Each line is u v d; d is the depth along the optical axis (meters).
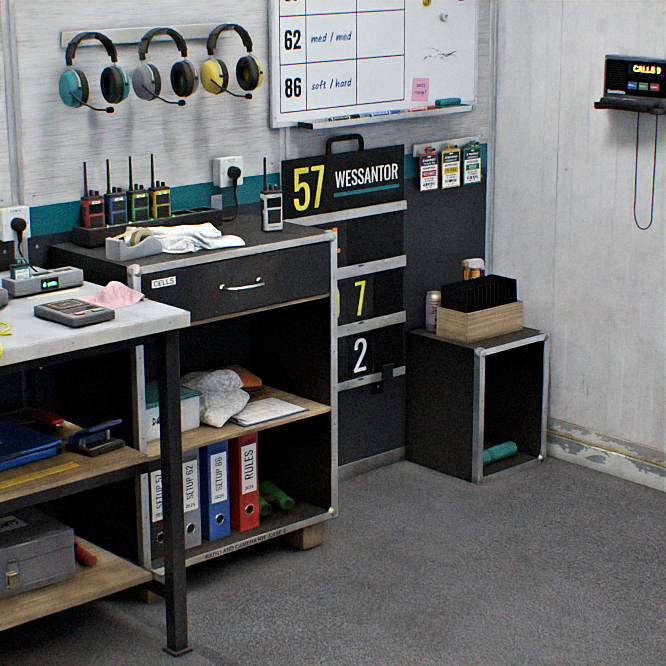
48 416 4.054
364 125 5.025
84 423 4.331
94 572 4.027
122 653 4.022
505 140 5.422
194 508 4.413
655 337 5.095
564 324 5.369
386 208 5.093
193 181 4.606
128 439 4.179
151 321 3.714
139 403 4.115
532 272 5.436
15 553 3.869
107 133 4.374
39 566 3.923
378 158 5.041
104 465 3.860
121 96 4.245
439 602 4.314
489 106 5.399
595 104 4.982
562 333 5.383
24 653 4.024
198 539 4.445
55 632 4.142
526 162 5.370
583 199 5.214
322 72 4.839
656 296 5.061
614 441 5.280
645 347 5.129
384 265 5.136
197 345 4.708
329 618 4.218
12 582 3.871
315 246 4.433
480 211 5.473
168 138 4.517
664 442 5.141
